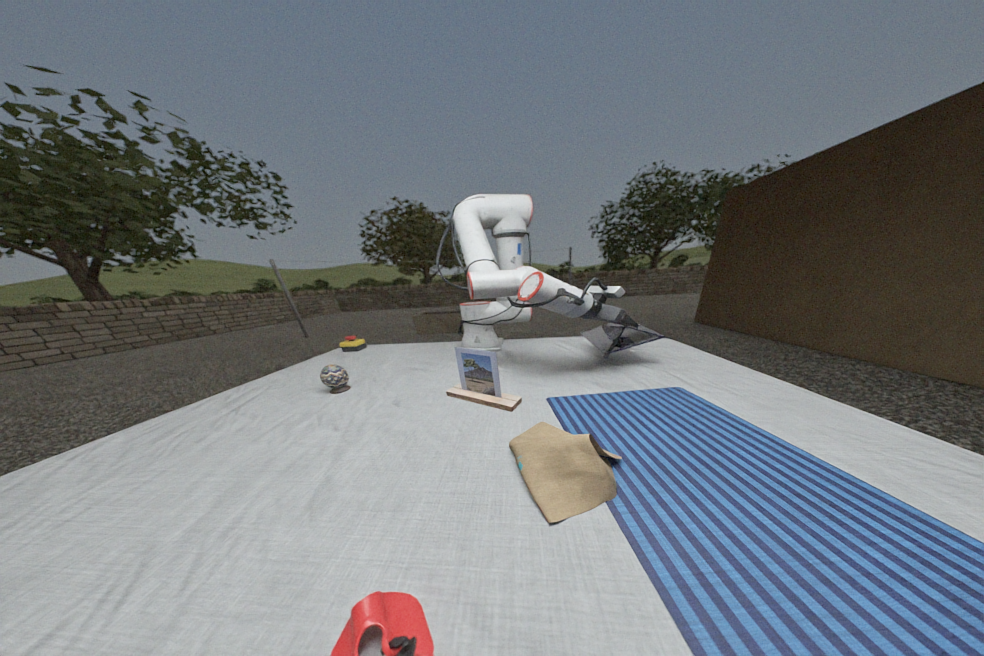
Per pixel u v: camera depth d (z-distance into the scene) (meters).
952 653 0.149
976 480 0.262
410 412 0.480
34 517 0.291
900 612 0.167
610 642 0.163
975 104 1.597
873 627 0.161
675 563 0.204
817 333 2.525
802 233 2.600
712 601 0.179
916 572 0.188
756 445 0.332
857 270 2.199
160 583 0.214
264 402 0.568
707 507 0.250
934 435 1.245
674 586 0.189
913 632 0.158
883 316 2.060
